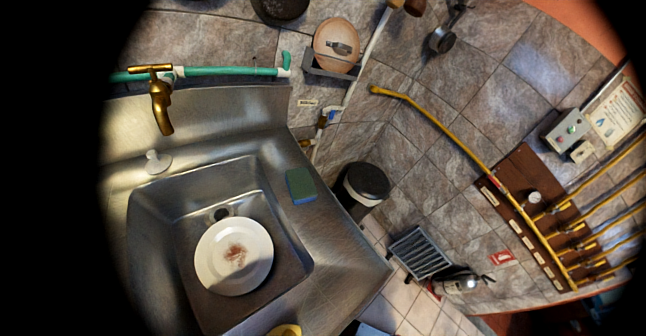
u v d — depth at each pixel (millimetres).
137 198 137
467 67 629
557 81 375
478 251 866
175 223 248
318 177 425
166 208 216
